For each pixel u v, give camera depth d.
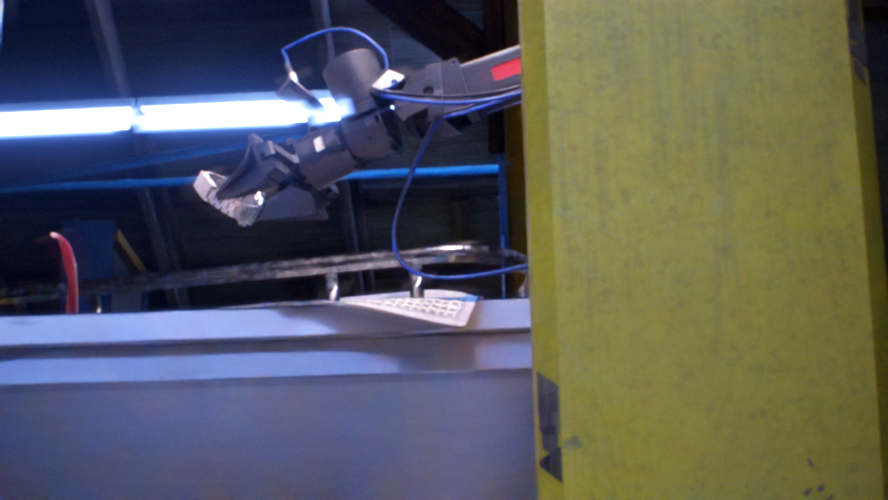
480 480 2.442
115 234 5.036
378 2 6.347
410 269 2.193
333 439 2.152
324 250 9.559
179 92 8.561
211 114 8.124
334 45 8.323
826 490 1.056
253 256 9.594
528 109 1.129
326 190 2.342
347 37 8.282
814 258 1.090
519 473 2.399
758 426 1.067
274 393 1.912
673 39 1.125
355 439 2.155
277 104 8.144
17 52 8.319
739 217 1.097
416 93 2.221
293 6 8.052
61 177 7.032
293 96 2.289
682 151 1.108
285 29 8.234
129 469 2.316
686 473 1.062
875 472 1.058
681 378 1.075
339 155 2.243
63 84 8.501
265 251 9.560
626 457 1.065
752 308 1.084
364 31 8.252
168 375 1.696
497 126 6.363
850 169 1.102
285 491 2.492
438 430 2.115
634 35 1.127
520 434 2.150
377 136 2.232
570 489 1.062
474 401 1.971
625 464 1.064
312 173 2.253
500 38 6.181
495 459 2.299
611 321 1.085
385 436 2.142
